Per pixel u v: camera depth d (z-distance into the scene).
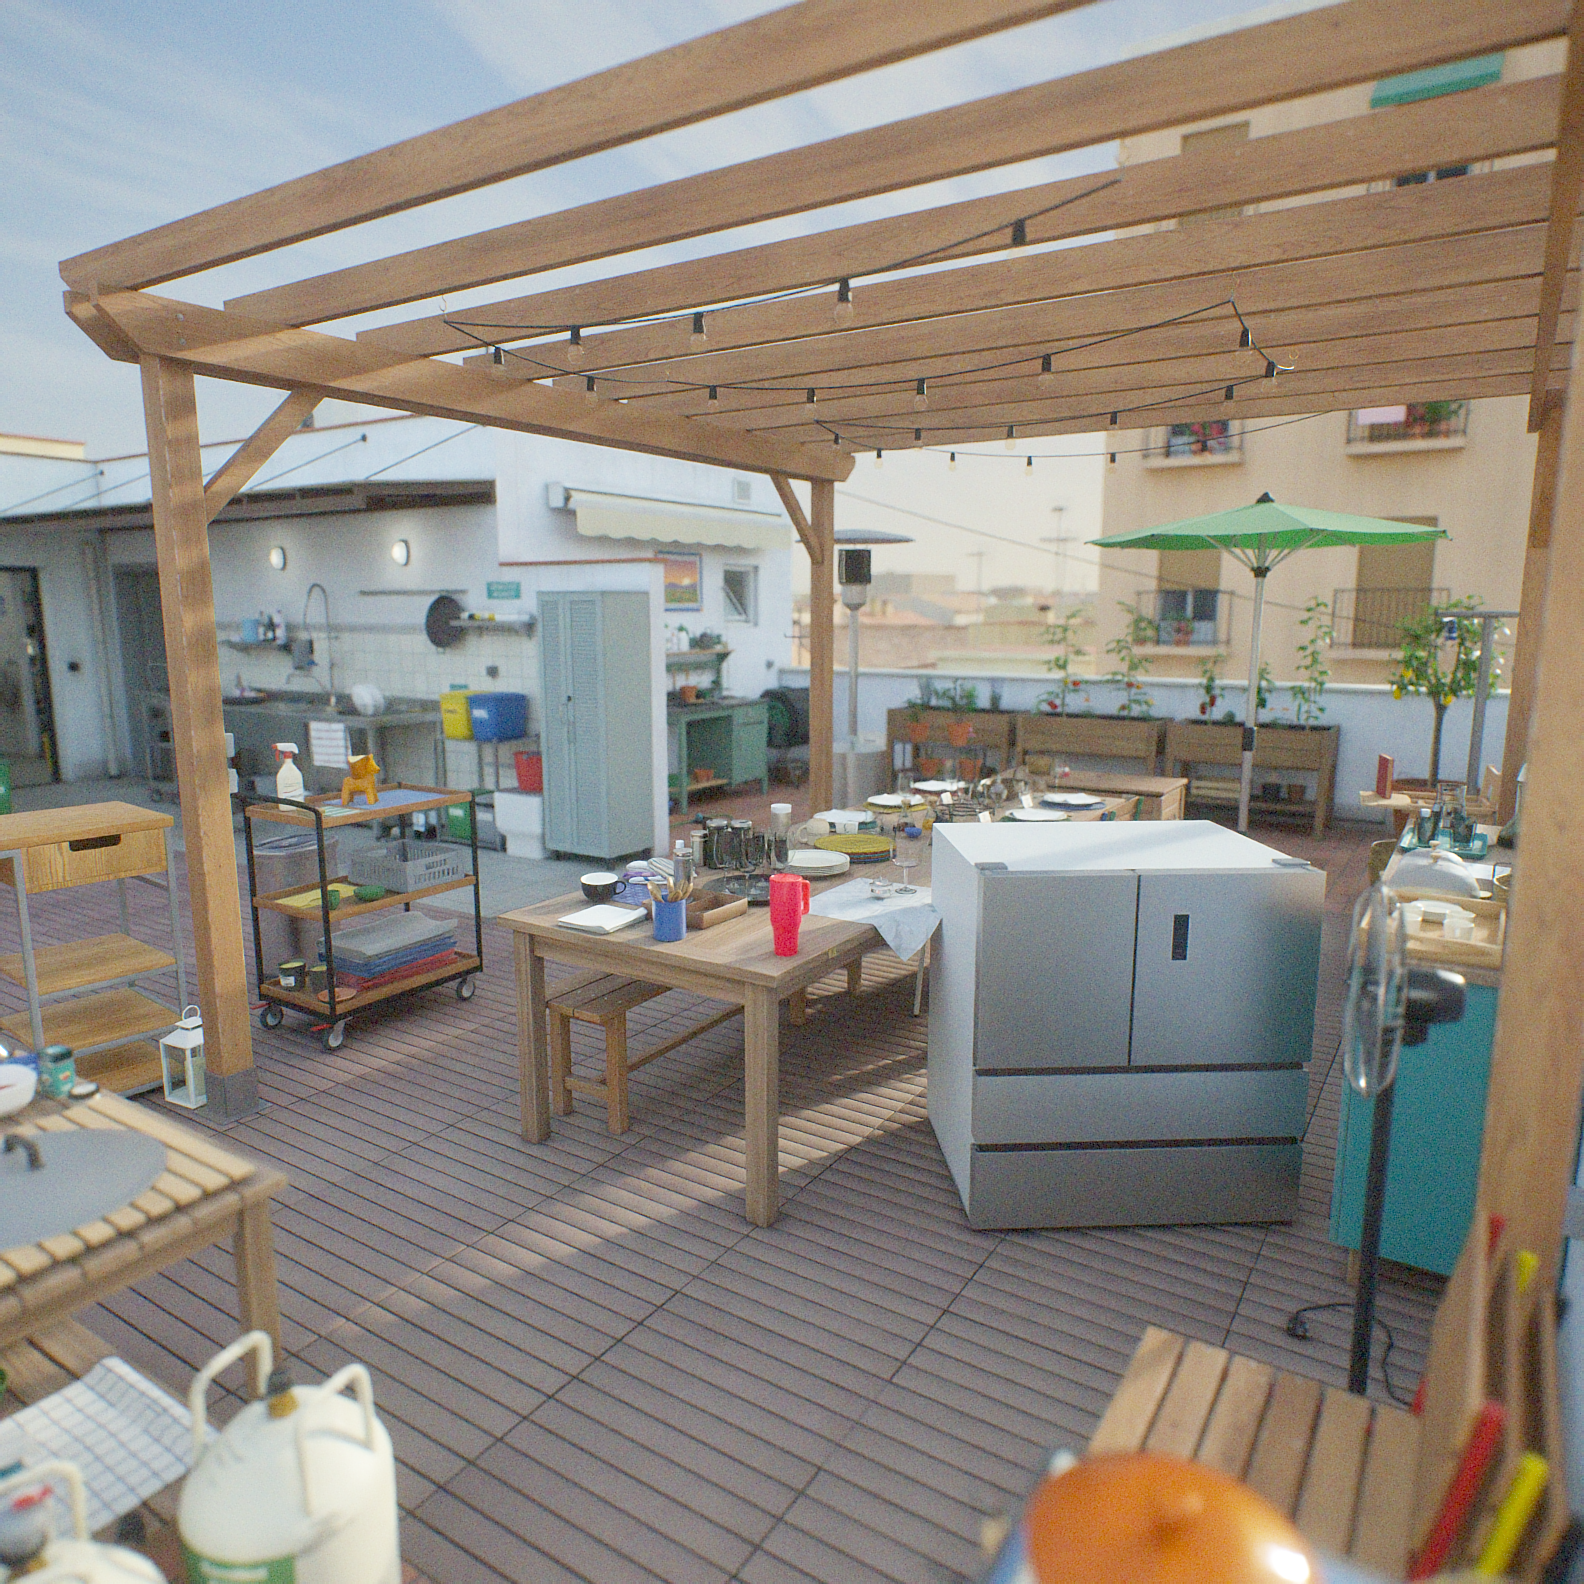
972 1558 2.002
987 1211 3.017
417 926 4.814
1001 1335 2.615
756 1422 2.337
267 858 4.953
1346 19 1.921
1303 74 1.967
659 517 8.975
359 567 8.852
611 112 2.164
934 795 5.615
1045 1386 2.443
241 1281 1.913
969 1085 3.054
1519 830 1.598
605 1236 3.029
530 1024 3.479
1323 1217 3.117
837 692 10.857
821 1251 2.956
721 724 9.704
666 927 3.182
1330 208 2.868
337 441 8.780
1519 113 2.221
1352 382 4.702
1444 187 2.730
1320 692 8.176
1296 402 5.294
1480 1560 1.181
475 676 8.280
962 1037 3.141
